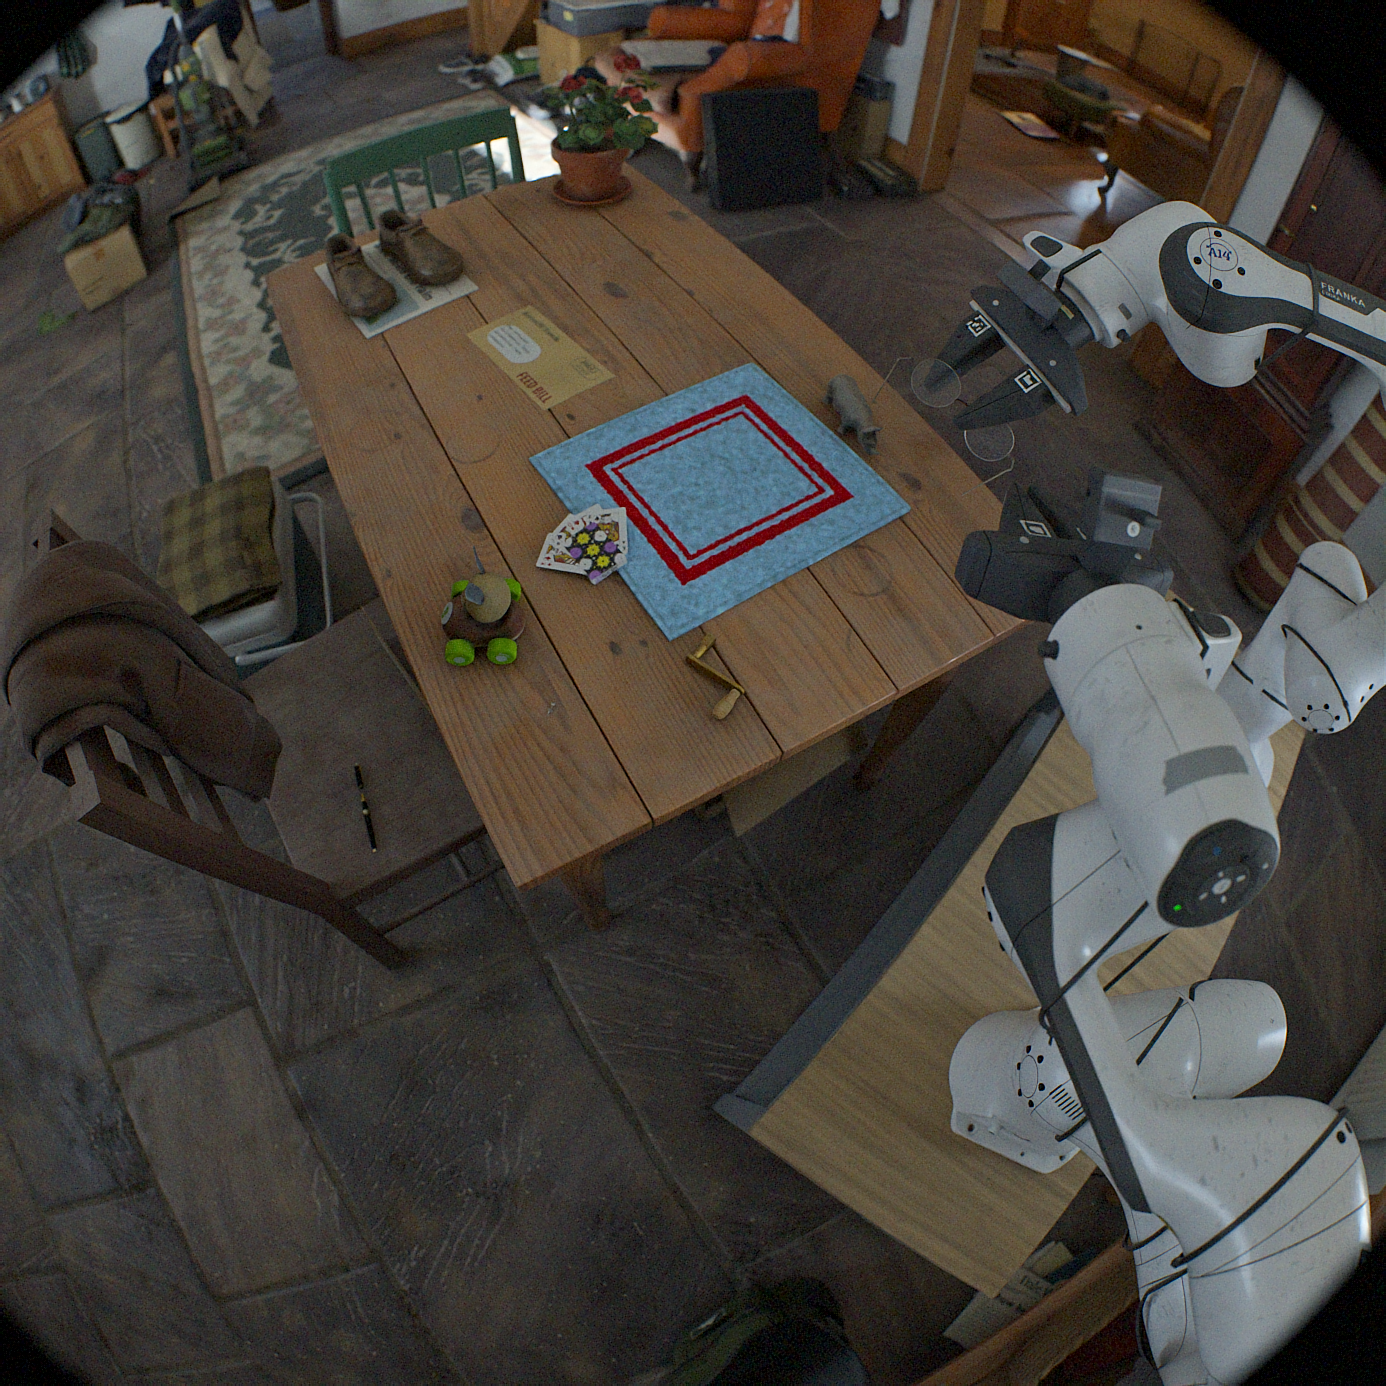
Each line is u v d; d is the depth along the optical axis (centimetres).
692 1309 115.4
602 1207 124.6
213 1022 136.5
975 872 91.4
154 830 65.1
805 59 212.1
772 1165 128.0
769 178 239.1
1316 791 156.7
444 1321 112.6
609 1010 140.6
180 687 72.0
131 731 66.1
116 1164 120.2
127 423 208.5
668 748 81.4
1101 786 36.6
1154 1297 34.9
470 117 123.5
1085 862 40.3
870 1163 77.0
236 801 156.4
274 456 196.0
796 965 144.2
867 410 94.3
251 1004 138.7
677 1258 120.2
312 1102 130.9
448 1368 108.0
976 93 330.9
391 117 299.4
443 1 355.8
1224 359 49.6
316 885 99.2
